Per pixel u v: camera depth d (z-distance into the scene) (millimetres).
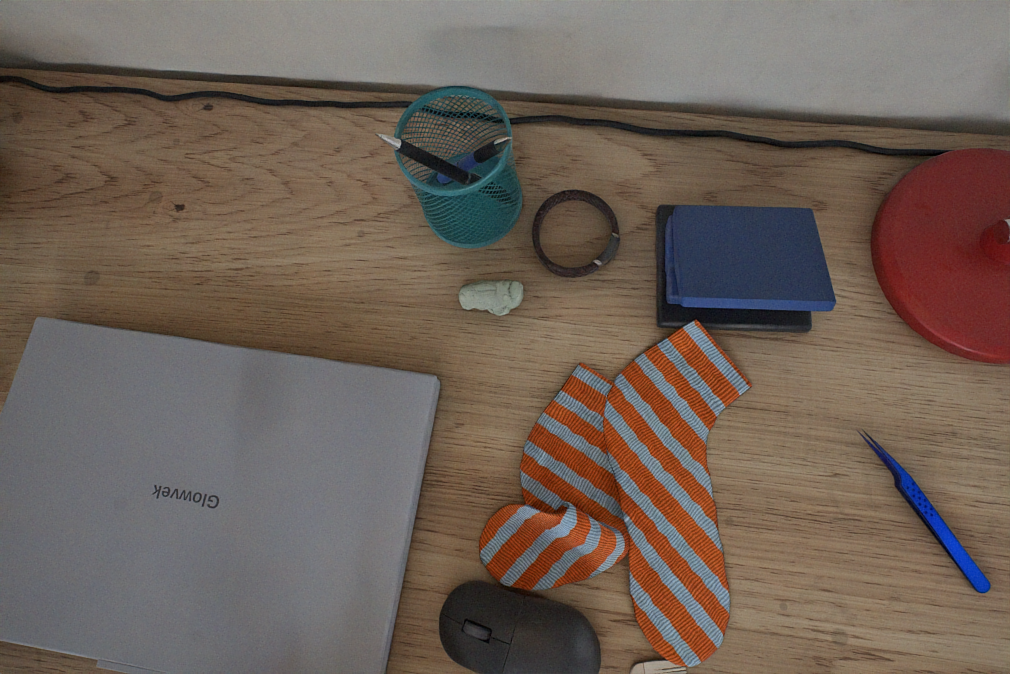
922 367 478
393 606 446
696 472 467
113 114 585
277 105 573
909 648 431
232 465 468
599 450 475
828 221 512
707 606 443
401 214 539
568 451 477
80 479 473
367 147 558
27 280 547
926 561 444
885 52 469
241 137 570
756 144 534
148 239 550
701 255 443
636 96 555
